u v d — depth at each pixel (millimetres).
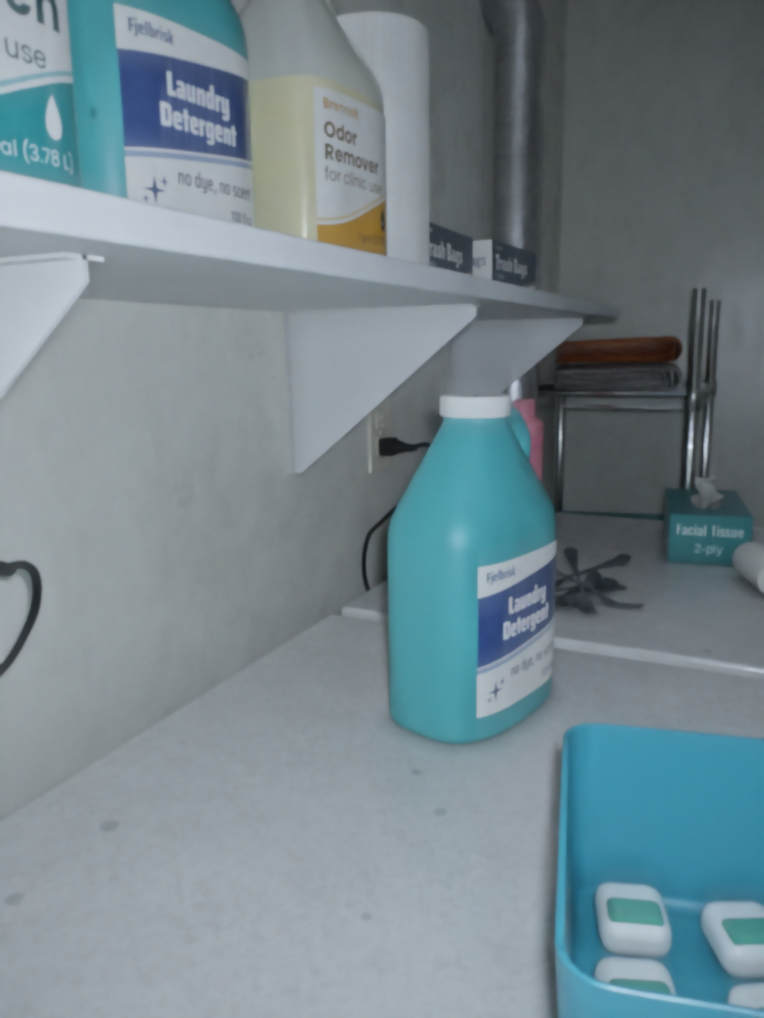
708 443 2014
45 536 648
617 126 2014
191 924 457
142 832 545
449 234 1082
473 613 633
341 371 932
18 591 628
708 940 424
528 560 667
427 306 860
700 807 450
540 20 1458
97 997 407
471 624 634
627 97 1992
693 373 1542
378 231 755
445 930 449
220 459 851
